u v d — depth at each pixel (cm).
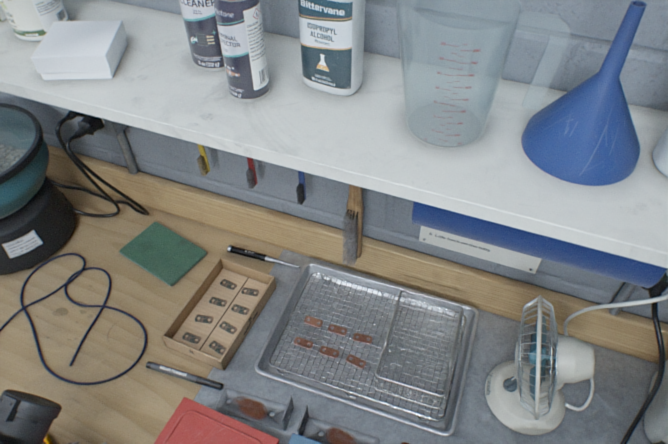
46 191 105.2
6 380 89.9
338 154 57.8
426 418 85.0
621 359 92.1
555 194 53.6
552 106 56.1
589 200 53.0
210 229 112.5
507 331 95.9
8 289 102.4
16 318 98.0
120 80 67.5
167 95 65.3
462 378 87.2
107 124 97.0
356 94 65.3
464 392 88.2
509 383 84.6
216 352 92.8
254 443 73.1
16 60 70.7
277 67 69.4
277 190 99.9
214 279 103.0
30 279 103.9
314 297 100.5
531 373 78.1
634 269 58.5
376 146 58.7
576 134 53.1
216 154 99.1
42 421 57.4
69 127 110.5
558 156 54.3
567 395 87.8
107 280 103.7
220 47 66.7
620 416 85.4
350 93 64.5
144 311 98.9
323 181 93.5
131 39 74.3
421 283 100.0
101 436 83.6
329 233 99.8
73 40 67.6
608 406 86.5
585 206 52.5
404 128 60.8
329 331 93.3
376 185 56.0
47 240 104.4
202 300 100.0
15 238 99.8
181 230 112.3
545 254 62.2
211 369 91.1
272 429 84.2
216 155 99.3
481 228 62.8
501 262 90.5
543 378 80.1
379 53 71.9
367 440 82.7
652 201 52.9
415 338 94.6
